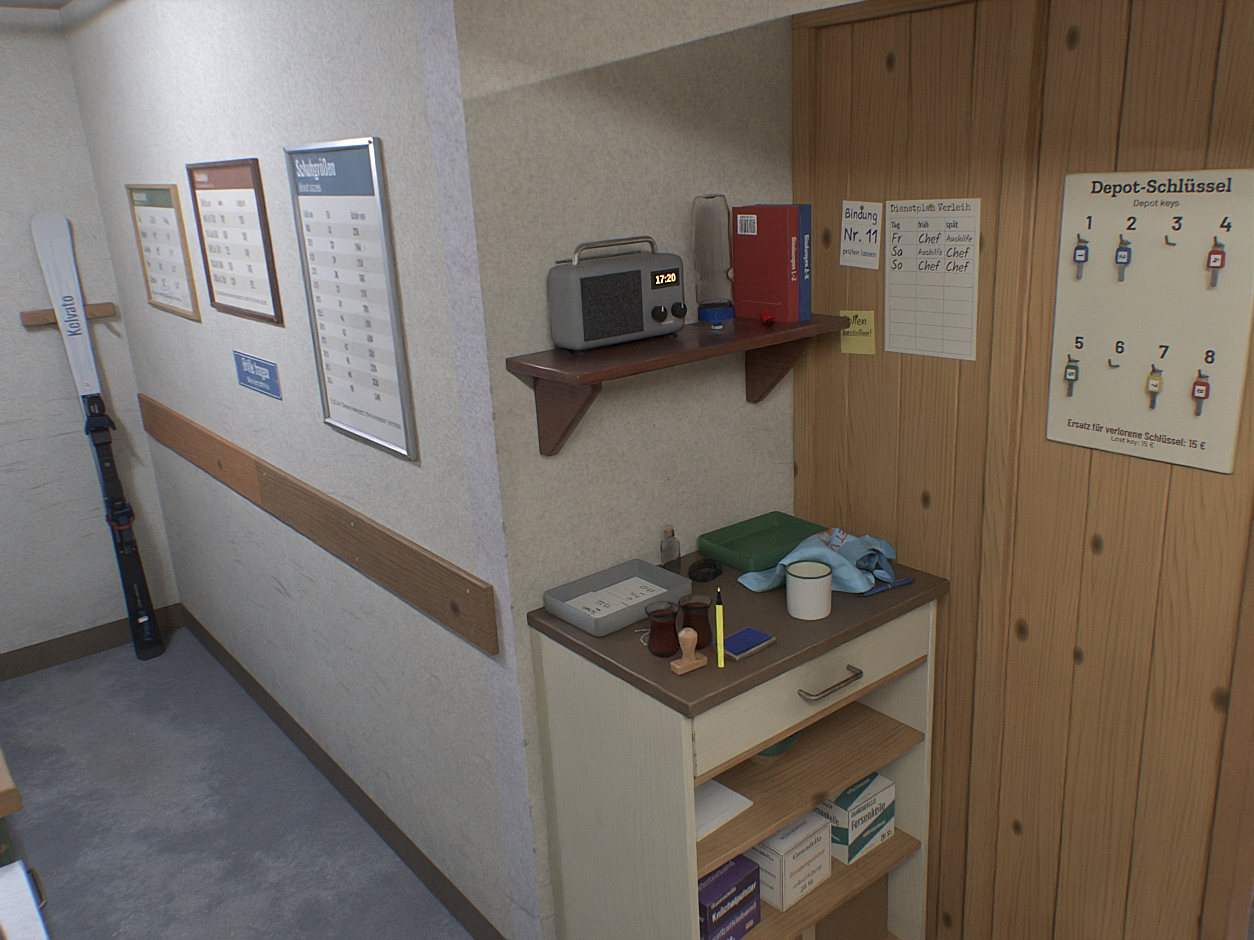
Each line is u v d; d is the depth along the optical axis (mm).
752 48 2023
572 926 2099
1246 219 1511
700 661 1691
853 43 1991
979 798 2135
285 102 2225
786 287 1979
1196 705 1751
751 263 2038
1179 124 1567
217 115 2576
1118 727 1874
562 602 1882
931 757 2245
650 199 1941
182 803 3061
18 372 3709
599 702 1814
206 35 2508
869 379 2144
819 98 2084
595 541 2026
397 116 1846
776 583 1935
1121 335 1693
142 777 3206
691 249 2029
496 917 2323
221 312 2918
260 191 2446
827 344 2212
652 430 2061
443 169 1760
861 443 2200
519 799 2089
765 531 2271
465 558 2036
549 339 1861
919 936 2238
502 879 2248
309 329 2418
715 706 1664
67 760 3326
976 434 1969
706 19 1938
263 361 2722
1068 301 1751
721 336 1896
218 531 3493
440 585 2116
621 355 1769
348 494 2461
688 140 1969
